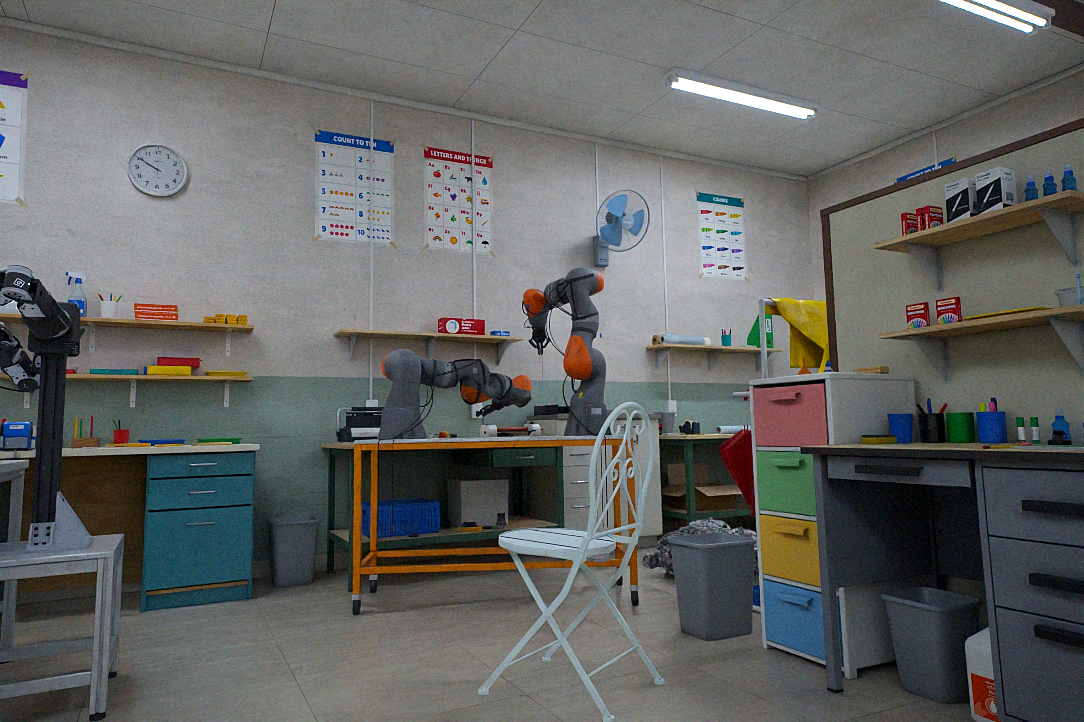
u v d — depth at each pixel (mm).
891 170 5702
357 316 4514
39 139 3855
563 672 2414
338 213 4525
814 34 4102
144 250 4020
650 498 4830
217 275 4174
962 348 2470
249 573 3582
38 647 2395
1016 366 2314
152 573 3398
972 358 2439
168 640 2907
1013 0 3536
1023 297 2302
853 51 4300
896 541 2397
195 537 3492
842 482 2314
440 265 4799
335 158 4552
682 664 2476
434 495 4622
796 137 5549
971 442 2355
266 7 3749
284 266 4347
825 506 2256
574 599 3436
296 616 3230
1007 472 1764
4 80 3813
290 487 4236
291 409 4282
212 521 3532
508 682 2330
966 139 5177
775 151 5820
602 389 3586
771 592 2608
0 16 3808
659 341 5420
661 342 5402
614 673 2396
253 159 4330
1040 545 1696
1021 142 2321
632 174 5593
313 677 2420
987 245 2407
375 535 3679
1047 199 2063
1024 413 2289
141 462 3883
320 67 4359
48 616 3362
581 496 4594
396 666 2511
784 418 2575
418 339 4667
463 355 4808
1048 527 1682
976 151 5110
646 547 4858
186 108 4192
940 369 2503
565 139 5346
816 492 2278
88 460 3778
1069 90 4605
